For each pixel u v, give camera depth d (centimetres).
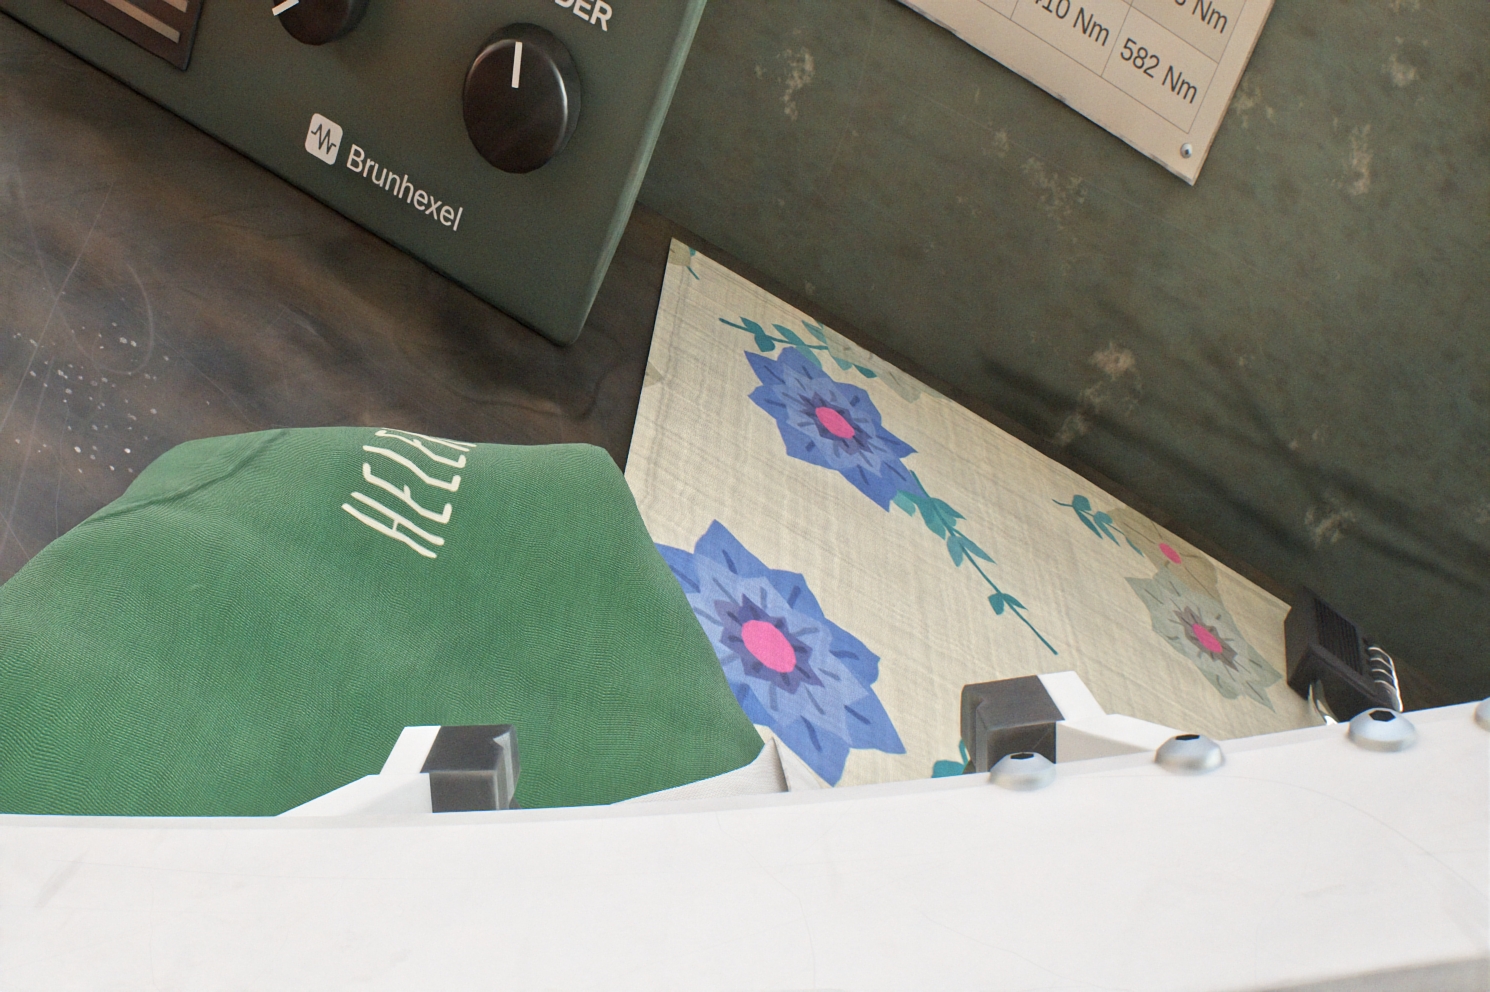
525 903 10.3
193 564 24.7
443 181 42.9
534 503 29.0
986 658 38.9
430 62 41.9
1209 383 57.1
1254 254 54.9
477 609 27.1
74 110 42.8
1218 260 55.4
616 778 24.7
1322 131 52.5
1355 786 9.3
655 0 39.3
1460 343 53.3
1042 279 57.9
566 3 40.0
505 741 16.5
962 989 8.2
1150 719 39.9
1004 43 54.9
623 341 45.7
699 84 59.4
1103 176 55.8
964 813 10.4
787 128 59.0
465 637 26.5
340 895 10.8
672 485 39.4
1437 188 51.7
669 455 40.6
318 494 27.3
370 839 11.7
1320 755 9.9
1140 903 8.7
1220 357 56.6
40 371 32.1
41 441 30.2
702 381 45.3
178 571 24.5
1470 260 52.1
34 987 9.8
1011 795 10.5
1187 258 55.8
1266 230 54.4
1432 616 57.2
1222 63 52.6
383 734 24.1
